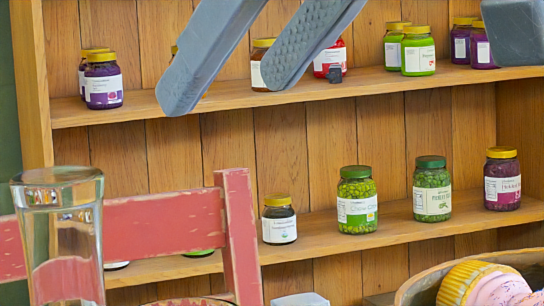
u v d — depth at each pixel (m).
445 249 2.836
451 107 2.782
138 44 2.492
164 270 2.288
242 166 2.612
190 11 2.512
